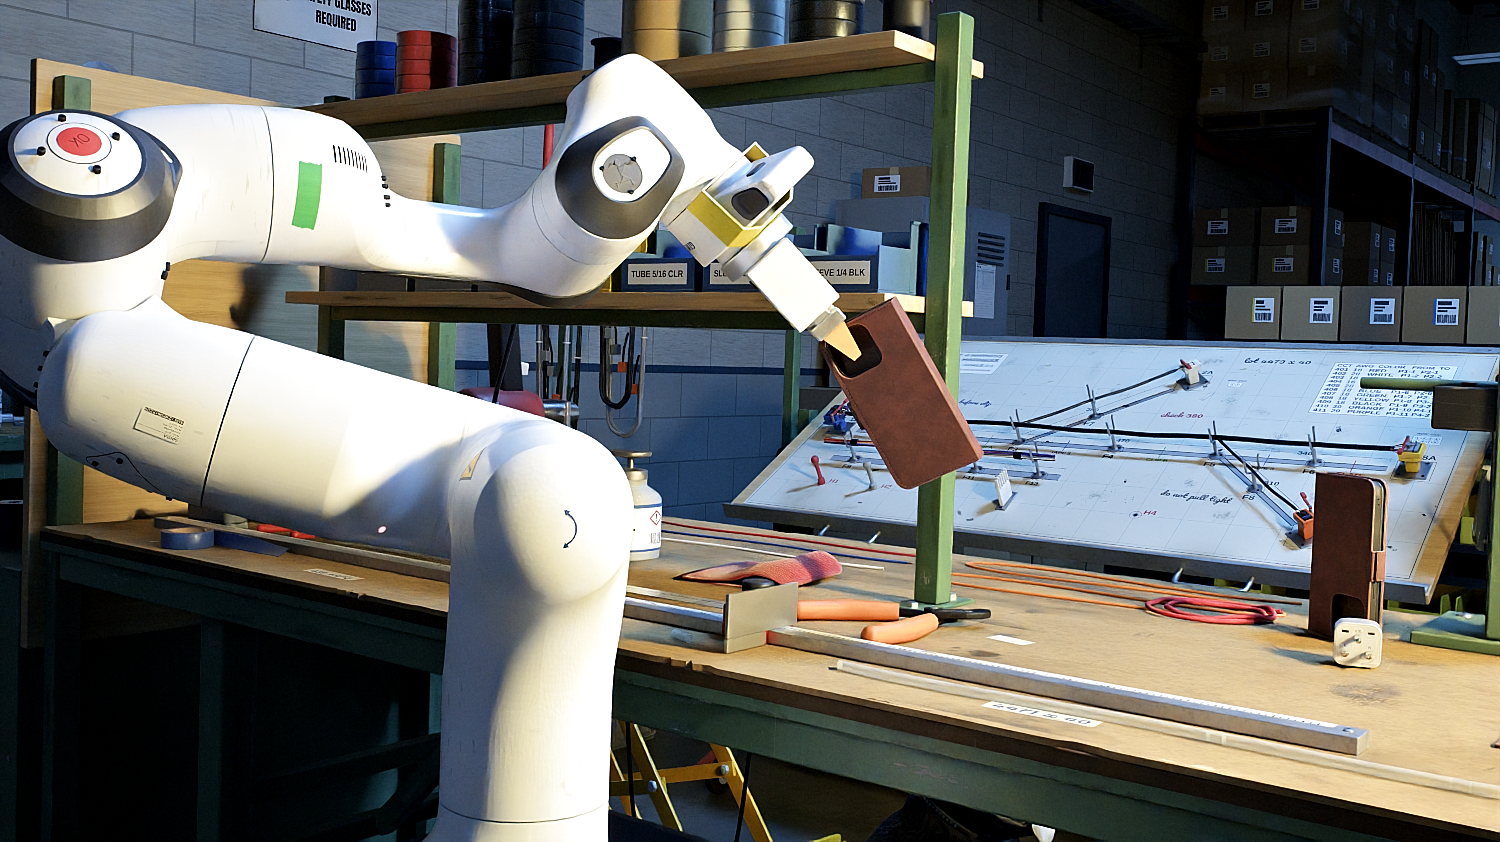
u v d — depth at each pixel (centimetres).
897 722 101.4
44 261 82.6
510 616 84.3
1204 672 116.5
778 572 149.5
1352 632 120.1
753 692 109.3
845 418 372.8
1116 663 118.8
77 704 187.0
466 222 115.5
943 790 100.9
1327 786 85.5
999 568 171.1
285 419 83.6
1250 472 292.1
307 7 484.2
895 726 101.5
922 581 142.5
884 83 145.0
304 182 96.7
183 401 82.1
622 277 157.9
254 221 96.1
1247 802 86.3
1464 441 288.2
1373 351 327.9
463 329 545.9
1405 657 125.7
